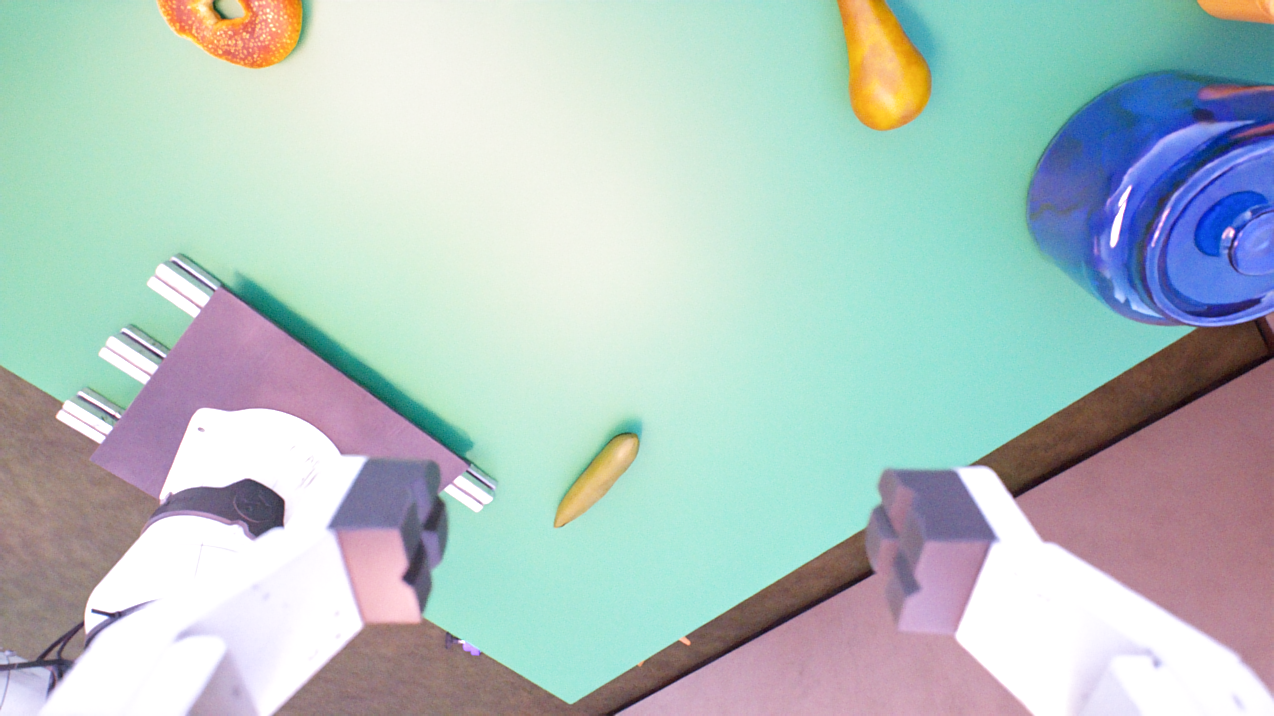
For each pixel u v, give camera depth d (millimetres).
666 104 564
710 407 724
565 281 650
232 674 70
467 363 700
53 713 62
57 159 595
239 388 677
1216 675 67
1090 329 668
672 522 813
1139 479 1667
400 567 89
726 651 2416
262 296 663
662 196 605
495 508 805
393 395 722
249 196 610
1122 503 1658
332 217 620
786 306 660
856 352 686
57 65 555
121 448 720
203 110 572
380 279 651
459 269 645
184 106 570
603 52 544
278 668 83
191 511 579
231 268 648
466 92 561
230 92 564
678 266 640
